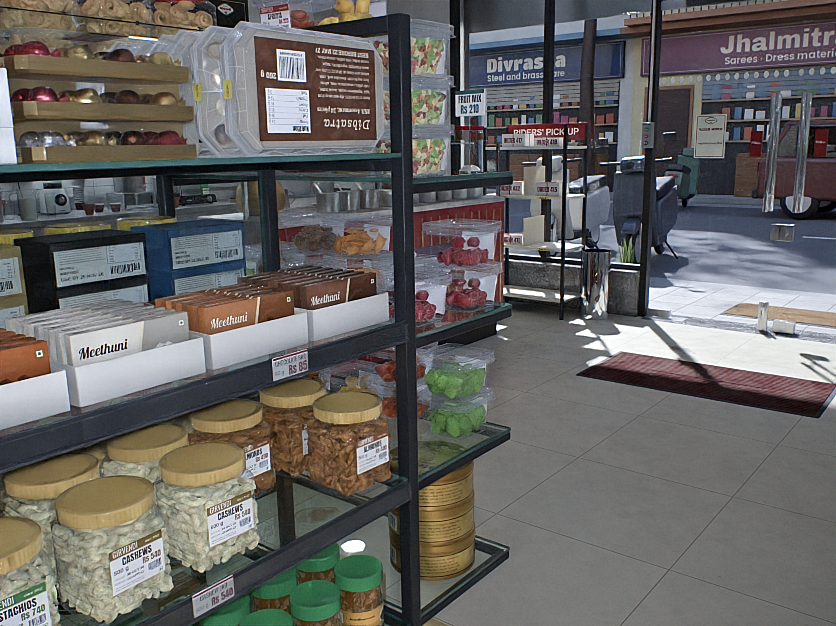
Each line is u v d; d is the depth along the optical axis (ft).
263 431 4.022
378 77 3.697
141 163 2.760
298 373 3.461
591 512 8.672
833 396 12.380
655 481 9.430
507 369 14.190
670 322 17.610
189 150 2.938
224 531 3.318
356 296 3.911
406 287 4.017
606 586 7.224
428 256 14.340
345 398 4.155
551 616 6.781
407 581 4.395
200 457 3.397
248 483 3.436
